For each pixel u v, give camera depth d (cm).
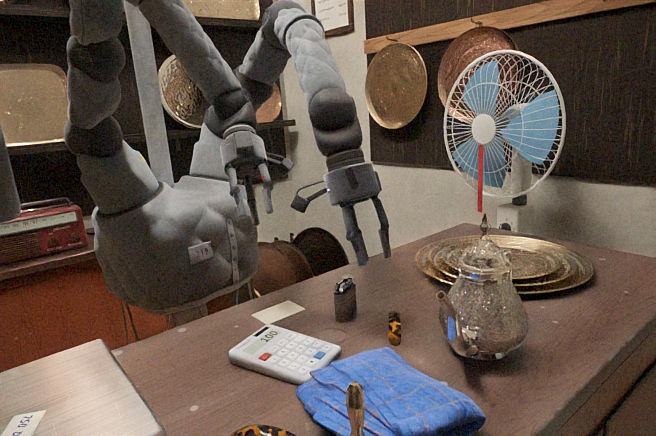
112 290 118.4
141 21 108.3
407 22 186.5
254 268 122.3
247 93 88.2
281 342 69.6
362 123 221.0
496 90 129.2
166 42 82.3
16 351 164.8
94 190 99.3
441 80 175.7
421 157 195.6
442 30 172.8
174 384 64.1
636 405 75.3
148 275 102.0
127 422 41.0
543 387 57.9
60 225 171.6
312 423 54.4
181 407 59.0
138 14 107.6
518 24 150.1
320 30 84.1
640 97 129.4
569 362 62.8
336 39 222.8
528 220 141.3
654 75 125.7
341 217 249.2
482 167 132.3
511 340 60.8
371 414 51.3
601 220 145.5
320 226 266.4
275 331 73.2
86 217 208.6
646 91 128.0
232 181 79.5
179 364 69.1
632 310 75.8
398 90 194.0
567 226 154.3
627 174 136.0
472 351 61.0
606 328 70.8
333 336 74.1
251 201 83.3
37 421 41.9
